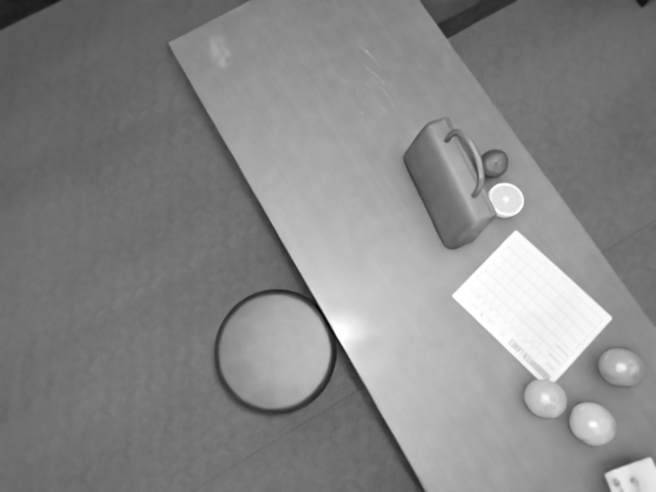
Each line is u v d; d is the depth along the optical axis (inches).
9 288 82.82
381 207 41.92
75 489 75.90
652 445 37.52
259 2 46.43
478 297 40.10
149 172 86.87
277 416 77.71
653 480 36.00
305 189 42.38
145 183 86.44
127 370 79.62
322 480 75.60
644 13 77.41
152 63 91.49
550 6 77.96
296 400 49.62
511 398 38.42
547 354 39.03
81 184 86.60
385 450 76.37
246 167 42.90
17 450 77.26
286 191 42.37
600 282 40.24
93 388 79.10
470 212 34.16
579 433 35.67
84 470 76.47
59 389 79.15
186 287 82.36
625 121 73.56
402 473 75.62
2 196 86.36
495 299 40.03
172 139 88.15
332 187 42.37
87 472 76.40
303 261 41.03
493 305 39.92
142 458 76.71
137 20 93.51
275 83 44.59
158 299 82.01
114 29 93.17
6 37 93.19
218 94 44.45
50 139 88.54
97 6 94.31
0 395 79.10
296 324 51.15
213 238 84.10
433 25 45.60
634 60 75.69
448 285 40.40
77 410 78.41
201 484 75.76
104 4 94.38
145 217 85.10
